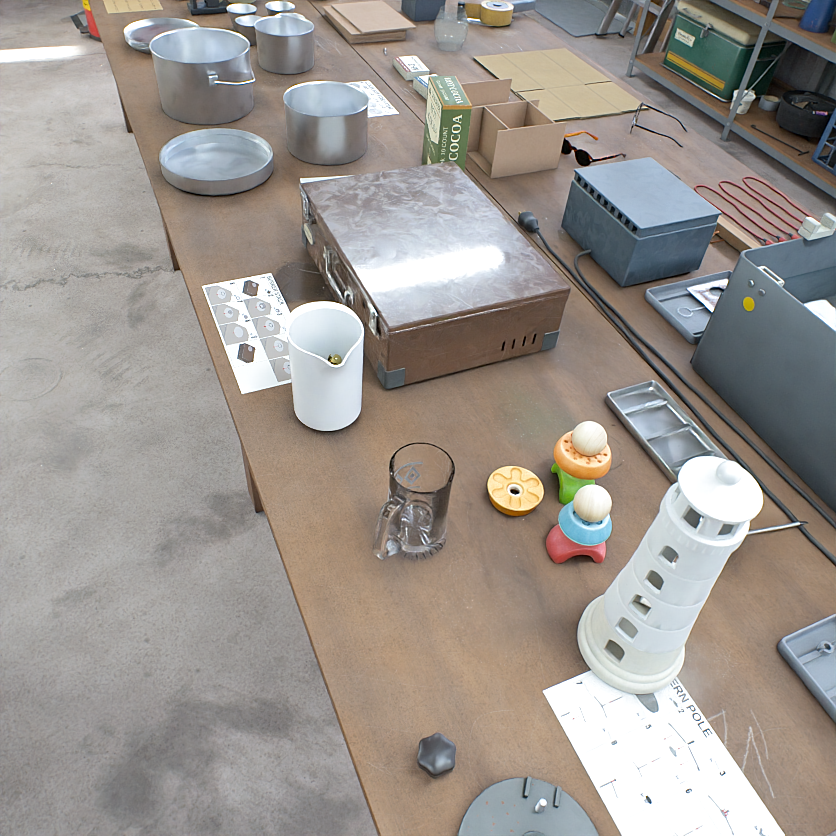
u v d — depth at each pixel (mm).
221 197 1547
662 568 720
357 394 1067
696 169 1784
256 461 1050
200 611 1808
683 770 788
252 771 1558
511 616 905
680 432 1144
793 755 807
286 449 1070
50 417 2222
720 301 1158
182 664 1711
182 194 1546
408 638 875
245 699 1664
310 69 2058
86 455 2128
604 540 920
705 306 1367
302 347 1074
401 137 1798
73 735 1584
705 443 1125
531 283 1171
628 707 833
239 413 1114
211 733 1607
